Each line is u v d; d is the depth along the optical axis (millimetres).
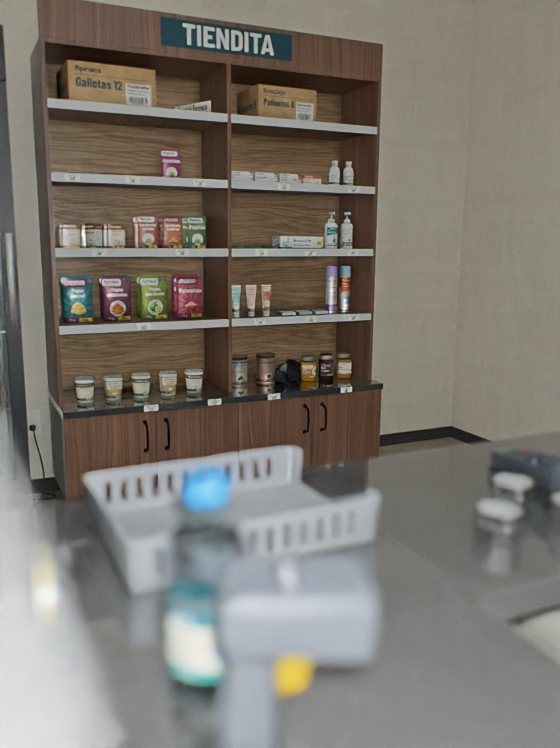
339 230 3746
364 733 576
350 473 1221
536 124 3555
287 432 3325
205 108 3030
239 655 427
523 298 3723
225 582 454
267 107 3142
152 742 564
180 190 3358
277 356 3734
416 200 3958
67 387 3296
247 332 3636
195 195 3393
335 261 3781
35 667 134
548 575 852
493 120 3830
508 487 1044
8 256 2450
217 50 2966
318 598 430
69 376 3291
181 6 3234
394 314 4031
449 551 916
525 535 968
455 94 3944
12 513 209
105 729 579
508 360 3858
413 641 709
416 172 3926
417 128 3879
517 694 627
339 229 3745
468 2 3875
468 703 615
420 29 3778
